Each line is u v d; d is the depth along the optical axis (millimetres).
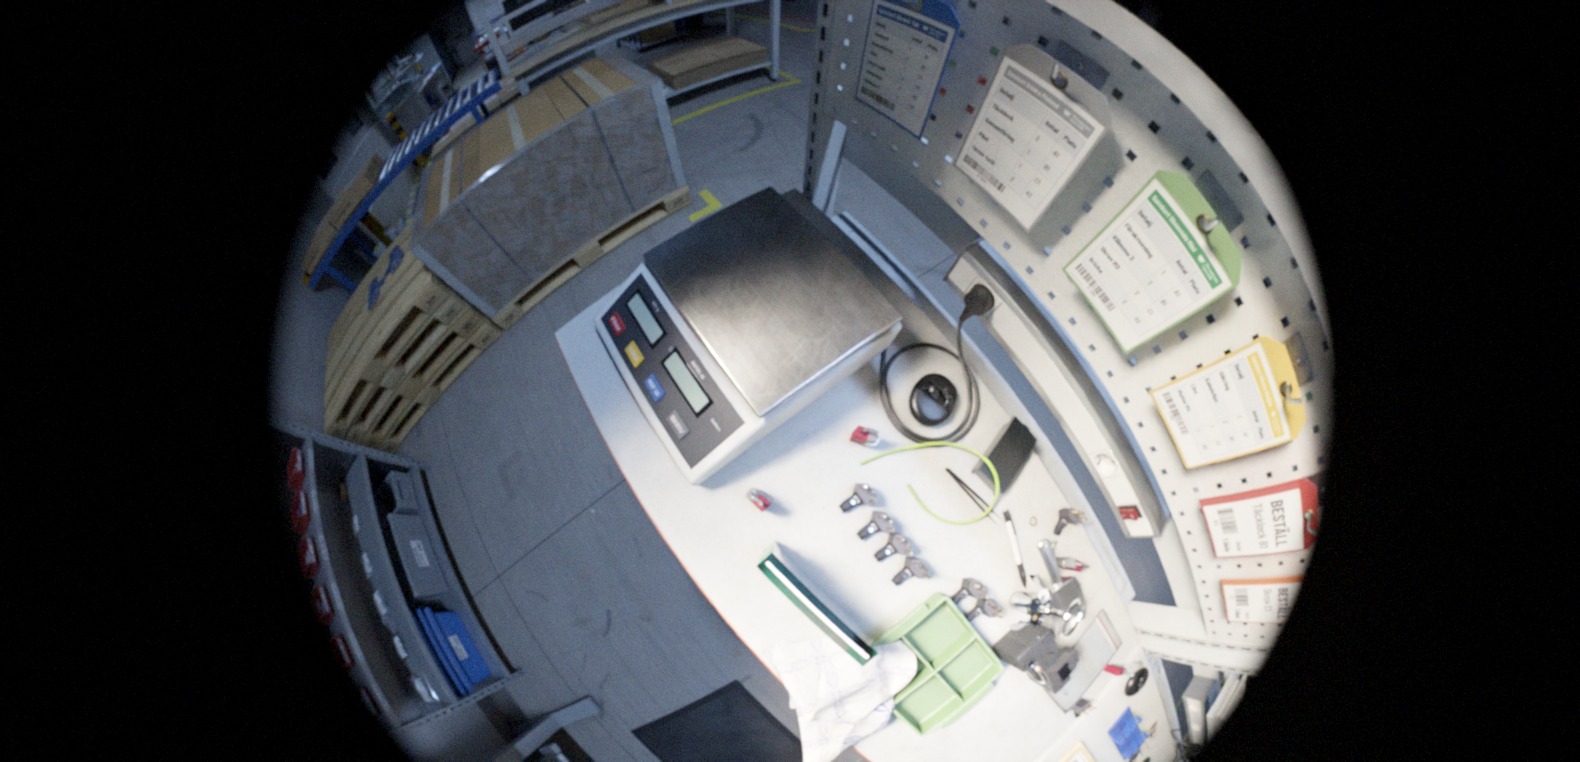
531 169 951
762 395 408
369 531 665
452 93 2801
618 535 1264
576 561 1218
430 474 1238
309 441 429
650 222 1652
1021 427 495
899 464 497
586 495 1298
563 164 1040
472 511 1220
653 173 1397
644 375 461
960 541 470
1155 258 181
